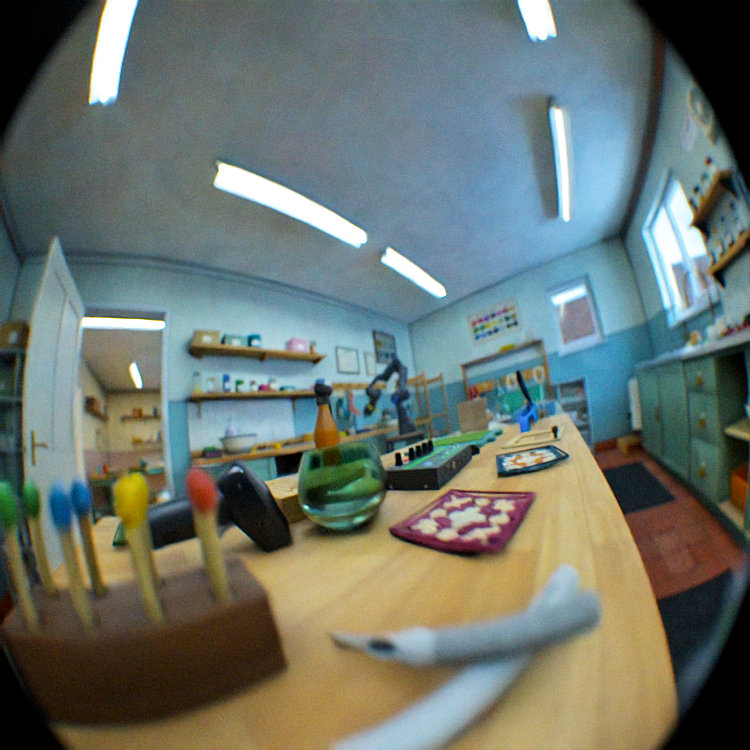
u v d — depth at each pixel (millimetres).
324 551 226
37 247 577
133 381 4223
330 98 1004
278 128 1109
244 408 2239
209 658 63
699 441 482
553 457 306
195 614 67
